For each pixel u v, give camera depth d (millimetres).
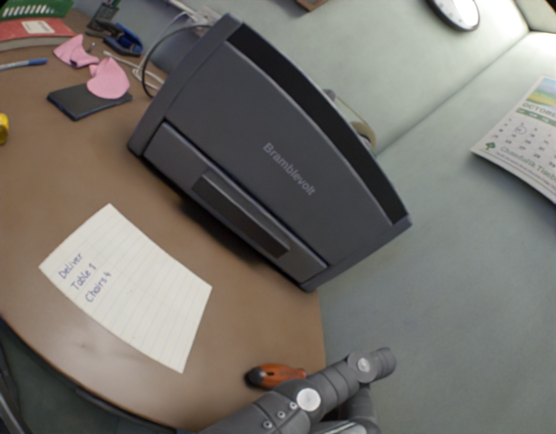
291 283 347
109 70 241
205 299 203
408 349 241
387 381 229
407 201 429
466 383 142
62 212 123
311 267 323
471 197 291
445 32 355
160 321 151
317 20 423
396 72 491
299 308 319
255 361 197
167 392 116
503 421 62
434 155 433
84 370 80
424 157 460
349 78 525
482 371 134
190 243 233
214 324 192
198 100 198
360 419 70
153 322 145
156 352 131
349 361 98
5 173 74
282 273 345
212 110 205
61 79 158
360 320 341
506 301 158
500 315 156
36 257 88
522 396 62
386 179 244
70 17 201
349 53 478
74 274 111
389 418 184
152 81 399
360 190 252
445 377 170
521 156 200
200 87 190
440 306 243
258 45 166
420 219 371
